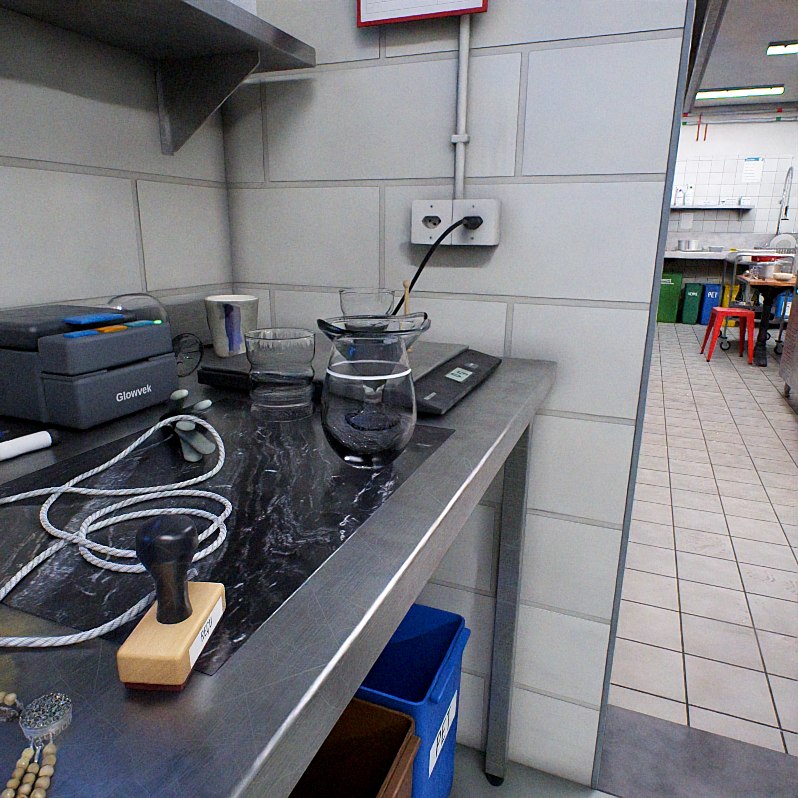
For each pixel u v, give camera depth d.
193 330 1.140
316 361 0.859
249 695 0.284
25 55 0.809
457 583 1.242
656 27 0.878
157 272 1.072
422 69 1.018
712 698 1.483
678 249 8.004
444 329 1.117
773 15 4.423
